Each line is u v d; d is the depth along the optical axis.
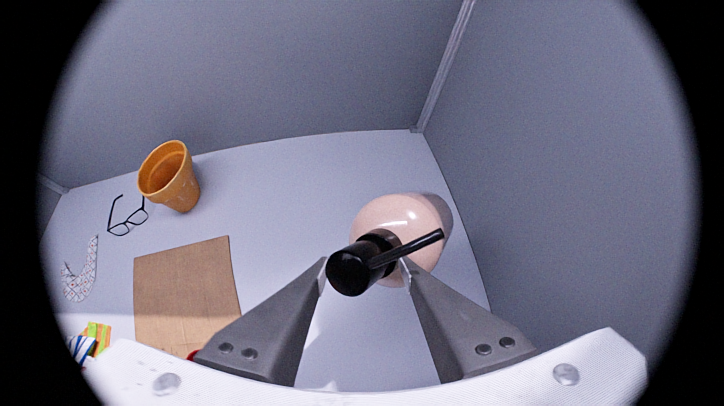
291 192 0.486
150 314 0.285
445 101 0.497
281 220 0.452
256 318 0.061
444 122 0.521
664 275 0.100
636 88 0.110
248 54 0.328
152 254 0.347
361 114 0.553
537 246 0.296
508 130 0.330
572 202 0.225
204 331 0.306
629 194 0.140
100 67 0.191
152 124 0.354
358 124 0.582
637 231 0.132
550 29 0.184
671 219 0.096
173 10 0.192
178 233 0.390
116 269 0.303
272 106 0.459
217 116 0.425
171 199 0.342
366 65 0.427
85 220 0.326
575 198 0.220
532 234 0.306
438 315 0.067
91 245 0.295
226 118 0.440
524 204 0.321
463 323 0.059
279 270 0.402
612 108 0.143
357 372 0.328
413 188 0.537
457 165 0.503
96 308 0.245
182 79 0.307
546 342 0.253
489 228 0.418
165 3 0.176
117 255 0.319
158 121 0.356
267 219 0.448
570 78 0.186
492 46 0.303
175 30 0.221
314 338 0.350
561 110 0.216
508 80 0.297
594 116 0.169
